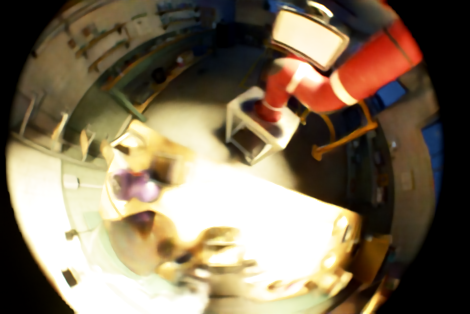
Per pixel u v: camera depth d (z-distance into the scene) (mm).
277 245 202
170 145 317
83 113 428
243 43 2917
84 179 237
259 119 556
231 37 2217
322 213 238
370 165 503
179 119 1361
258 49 2659
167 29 840
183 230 230
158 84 1413
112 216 205
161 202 255
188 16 867
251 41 2668
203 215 250
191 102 1473
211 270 90
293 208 255
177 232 226
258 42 2542
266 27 1887
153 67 1251
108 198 229
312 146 1277
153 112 1419
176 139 1256
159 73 1211
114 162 285
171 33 972
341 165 1174
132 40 517
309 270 136
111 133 1054
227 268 101
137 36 529
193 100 1488
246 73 1818
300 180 1107
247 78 1742
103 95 652
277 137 521
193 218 246
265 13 1322
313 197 1020
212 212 242
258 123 546
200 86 1616
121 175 146
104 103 728
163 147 314
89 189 235
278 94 385
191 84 1644
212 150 1217
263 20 1664
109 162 566
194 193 271
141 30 491
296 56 205
